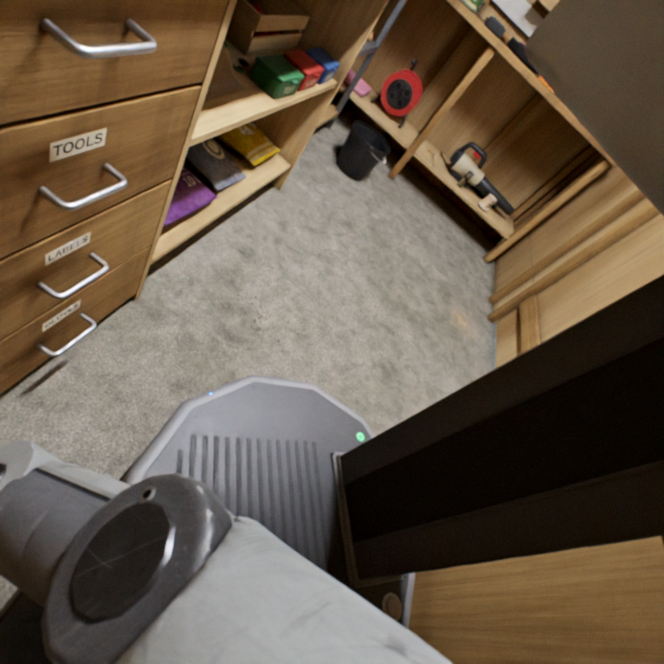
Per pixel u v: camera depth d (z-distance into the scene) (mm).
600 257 1806
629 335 434
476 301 2304
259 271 1439
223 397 801
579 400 464
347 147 2164
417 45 2500
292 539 723
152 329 1083
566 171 2564
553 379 495
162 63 540
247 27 1080
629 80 209
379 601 750
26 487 61
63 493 58
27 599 65
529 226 2485
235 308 1284
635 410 416
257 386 859
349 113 2830
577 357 476
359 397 1373
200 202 1183
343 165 2225
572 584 607
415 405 1512
